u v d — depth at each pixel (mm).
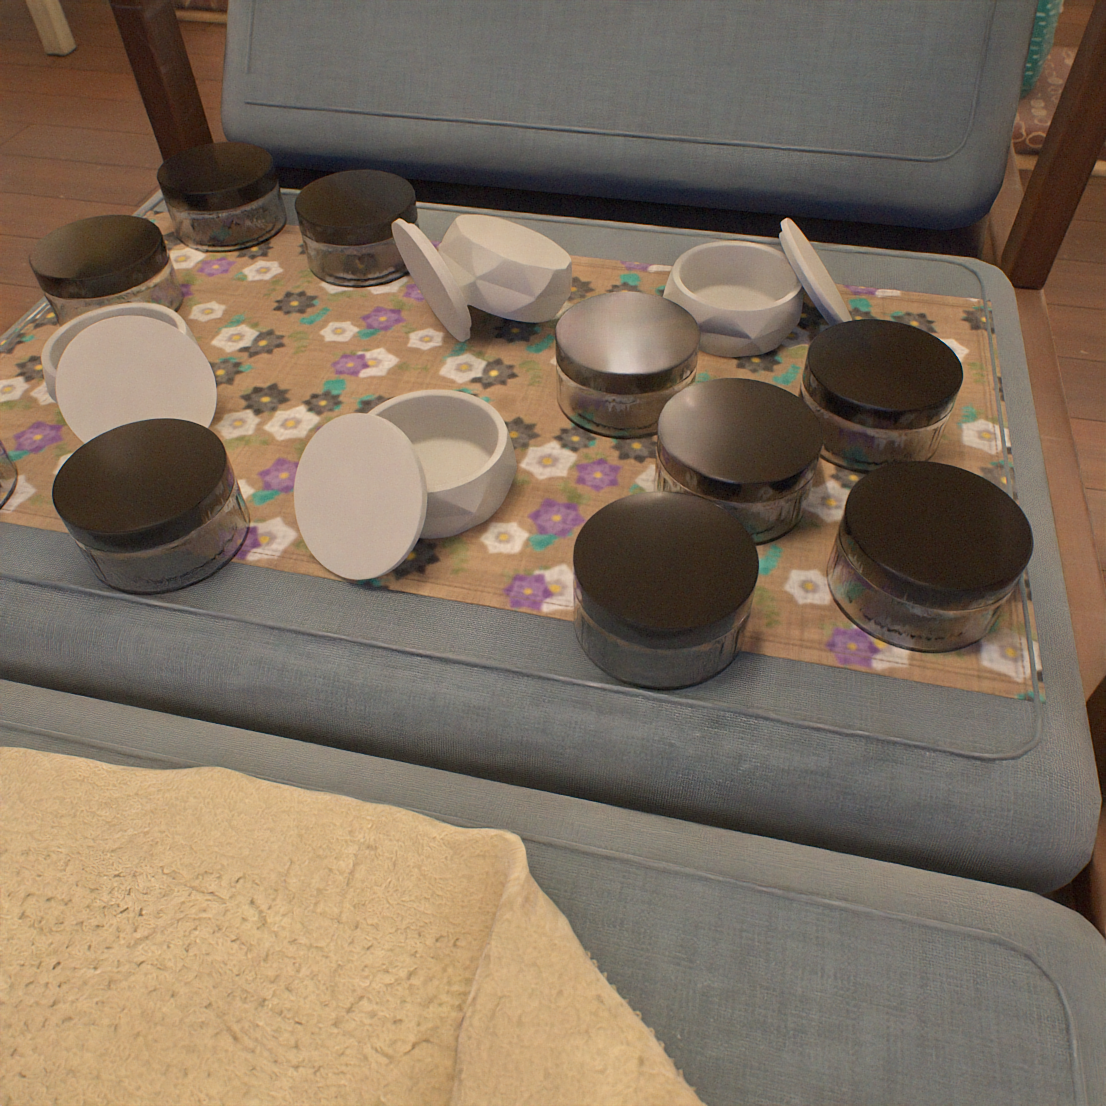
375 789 337
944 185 609
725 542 351
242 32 682
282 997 282
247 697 375
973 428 453
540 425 460
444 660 367
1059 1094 266
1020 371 493
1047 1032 277
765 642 368
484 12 647
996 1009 282
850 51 607
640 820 331
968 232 666
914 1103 265
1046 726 343
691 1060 274
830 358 428
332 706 368
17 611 392
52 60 1866
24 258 1350
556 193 717
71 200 1467
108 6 2077
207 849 314
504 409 469
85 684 394
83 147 1595
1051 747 337
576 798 345
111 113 1688
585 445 449
